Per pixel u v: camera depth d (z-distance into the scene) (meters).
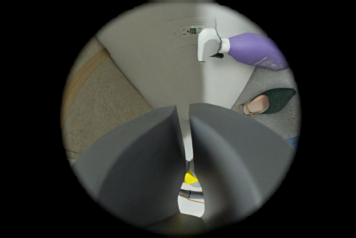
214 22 0.094
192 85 0.325
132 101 0.291
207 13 0.076
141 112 0.353
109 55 0.145
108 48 0.126
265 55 0.066
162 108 0.052
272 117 0.155
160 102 0.439
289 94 0.069
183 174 0.062
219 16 0.077
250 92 0.263
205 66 0.235
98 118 0.142
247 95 0.289
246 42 0.068
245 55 0.092
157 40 0.150
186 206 0.377
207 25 0.106
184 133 0.636
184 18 0.094
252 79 0.228
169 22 0.103
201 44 0.097
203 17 0.087
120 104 0.227
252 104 0.238
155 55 0.195
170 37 0.144
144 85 0.312
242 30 0.092
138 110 0.331
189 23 0.106
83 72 0.080
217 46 0.095
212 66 0.232
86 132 0.102
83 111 0.097
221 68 0.234
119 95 0.221
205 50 0.111
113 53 0.149
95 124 0.131
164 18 0.093
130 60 0.193
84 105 0.100
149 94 0.370
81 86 0.085
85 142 0.095
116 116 0.208
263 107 0.188
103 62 0.132
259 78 0.186
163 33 0.133
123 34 0.107
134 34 0.118
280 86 0.103
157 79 0.289
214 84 0.312
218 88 0.333
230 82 0.290
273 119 0.151
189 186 0.455
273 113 0.142
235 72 0.238
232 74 0.250
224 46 0.093
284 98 0.086
